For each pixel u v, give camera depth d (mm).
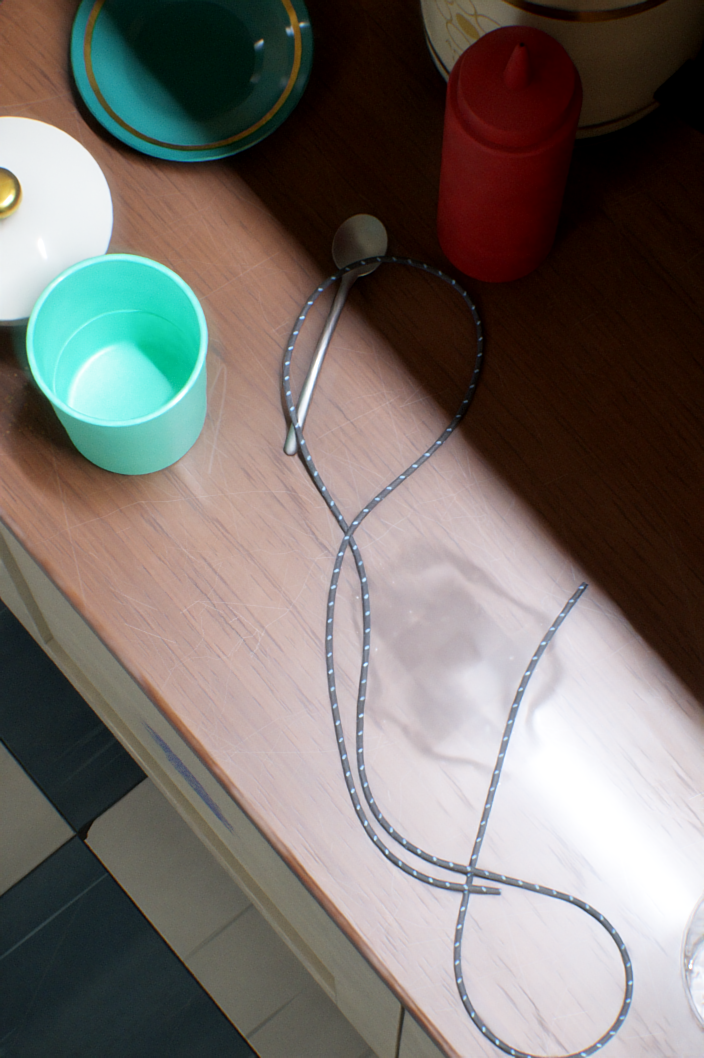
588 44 1221
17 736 2152
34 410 1316
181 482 1308
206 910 2121
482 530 1302
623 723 1281
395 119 1350
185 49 1354
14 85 1354
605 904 1262
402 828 1270
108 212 1277
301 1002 2105
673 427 1314
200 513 1305
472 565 1298
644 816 1271
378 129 1349
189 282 1331
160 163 1345
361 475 1309
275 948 2114
